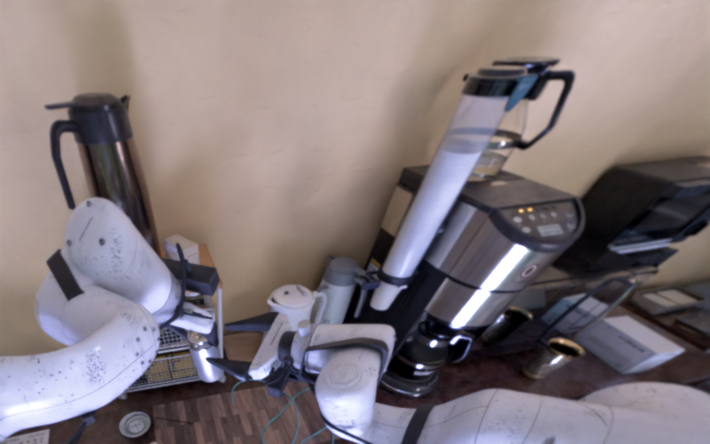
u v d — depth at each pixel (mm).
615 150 778
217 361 492
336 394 314
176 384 892
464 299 588
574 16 550
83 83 494
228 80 526
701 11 581
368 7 490
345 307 869
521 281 533
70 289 250
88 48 466
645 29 586
